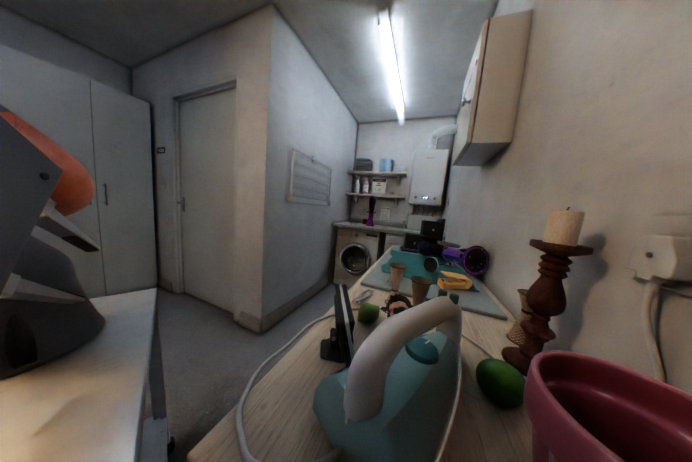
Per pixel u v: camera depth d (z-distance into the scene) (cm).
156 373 66.5
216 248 172.9
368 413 15.2
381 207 283.3
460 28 124.7
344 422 16.1
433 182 227.4
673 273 17.2
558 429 12.1
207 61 147.3
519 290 39.0
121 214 172.3
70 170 34.3
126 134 167.7
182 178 183.8
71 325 37.5
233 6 122.9
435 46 140.9
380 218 285.4
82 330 39.1
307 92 164.8
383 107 234.3
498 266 63.3
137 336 42.9
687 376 16.9
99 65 173.6
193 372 111.1
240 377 111.4
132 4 123.9
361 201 294.8
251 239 146.0
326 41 145.8
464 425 21.7
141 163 180.2
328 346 31.9
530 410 14.7
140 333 43.9
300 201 175.8
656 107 22.7
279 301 169.0
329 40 144.7
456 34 129.4
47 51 146.3
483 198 89.6
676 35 20.9
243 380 109.7
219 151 159.3
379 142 275.5
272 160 138.9
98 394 29.5
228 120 151.8
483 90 67.8
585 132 34.0
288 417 21.0
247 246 148.5
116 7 126.3
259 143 133.9
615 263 25.7
